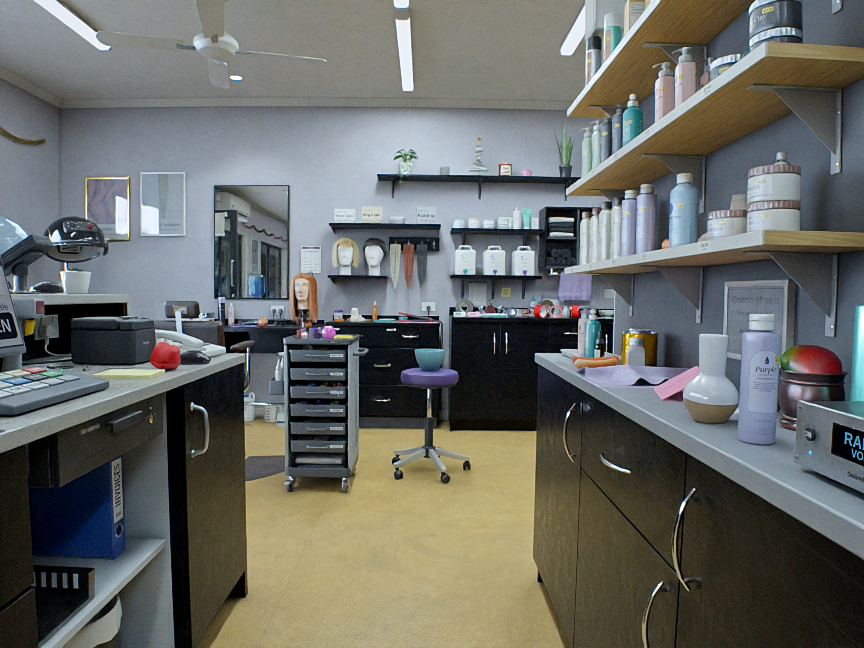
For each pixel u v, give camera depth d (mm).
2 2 3059
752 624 696
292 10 3240
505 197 4833
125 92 4565
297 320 4860
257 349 4864
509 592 2048
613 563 1228
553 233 4613
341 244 4582
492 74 4190
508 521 2711
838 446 604
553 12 3233
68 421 967
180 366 1595
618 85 1711
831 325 961
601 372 1468
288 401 3086
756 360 793
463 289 4865
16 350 1167
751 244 866
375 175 4815
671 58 1421
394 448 3999
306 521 2680
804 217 1042
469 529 2614
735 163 1285
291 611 1902
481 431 4532
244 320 4856
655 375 1483
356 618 1868
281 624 1822
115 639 1307
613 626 1215
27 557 862
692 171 1435
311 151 4799
